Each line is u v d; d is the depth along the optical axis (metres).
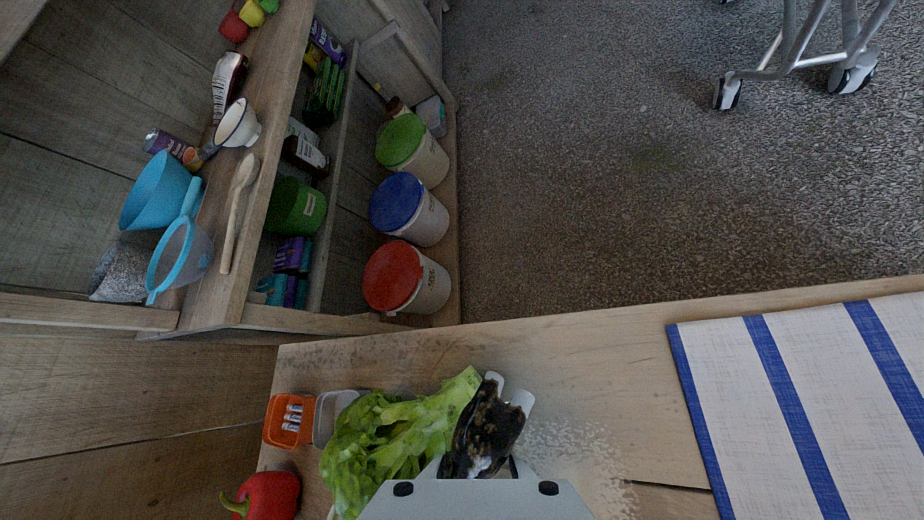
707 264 0.964
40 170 0.651
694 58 1.186
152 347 0.752
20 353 0.588
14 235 0.607
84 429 0.637
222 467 0.829
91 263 0.689
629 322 0.293
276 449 0.478
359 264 1.425
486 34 1.868
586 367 0.299
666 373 0.267
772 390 0.229
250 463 0.888
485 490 0.087
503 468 0.309
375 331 0.839
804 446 0.214
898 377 0.203
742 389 0.237
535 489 0.088
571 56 1.489
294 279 0.924
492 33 1.842
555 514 0.074
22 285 0.605
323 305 1.209
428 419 0.288
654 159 1.143
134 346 0.725
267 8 0.938
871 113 0.881
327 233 1.017
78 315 0.491
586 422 0.284
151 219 0.666
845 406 0.210
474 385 0.294
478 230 1.444
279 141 0.677
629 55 1.332
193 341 0.787
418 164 1.386
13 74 0.644
